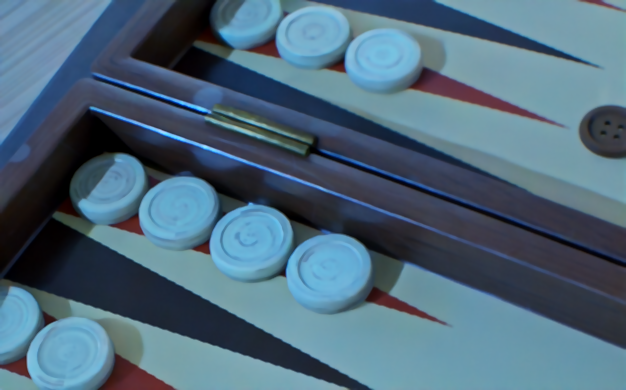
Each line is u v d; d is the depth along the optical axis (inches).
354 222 16.27
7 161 18.88
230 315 16.36
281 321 16.16
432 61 17.94
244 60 18.65
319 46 18.17
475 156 16.91
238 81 18.45
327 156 16.46
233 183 17.13
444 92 17.59
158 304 16.67
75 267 17.26
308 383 15.62
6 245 17.30
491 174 16.70
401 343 15.65
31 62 52.16
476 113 17.29
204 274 16.78
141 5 20.08
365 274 15.96
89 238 17.47
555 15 17.97
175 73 17.62
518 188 16.50
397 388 15.34
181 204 17.15
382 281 16.17
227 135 16.83
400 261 16.27
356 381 15.50
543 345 15.23
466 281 15.86
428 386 15.27
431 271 16.09
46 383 16.07
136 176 17.53
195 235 16.86
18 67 52.16
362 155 16.22
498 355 15.29
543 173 16.55
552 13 18.00
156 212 17.16
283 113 16.85
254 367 15.90
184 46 18.96
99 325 16.37
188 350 16.22
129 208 17.37
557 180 16.44
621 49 17.40
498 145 16.93
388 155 16.14
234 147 16.70
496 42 17.90
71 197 17.59
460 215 15.44
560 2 18.08
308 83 18.16
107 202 17.42
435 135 17.23
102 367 16.04
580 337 15.19
